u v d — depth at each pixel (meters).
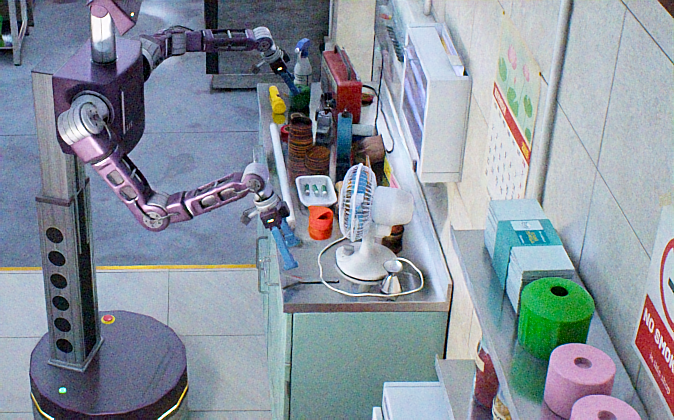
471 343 2.936
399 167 3.753
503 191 2.597
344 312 3.177
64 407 3.683
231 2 5.789
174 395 3.760
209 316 4.460
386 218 3.164
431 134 2.953
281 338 3.379
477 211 2.852
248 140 5.613
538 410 1.788
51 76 3.325
